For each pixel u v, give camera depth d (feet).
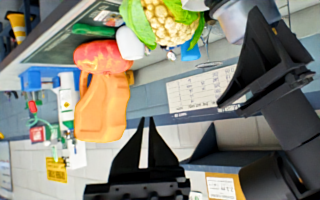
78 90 3.433
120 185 0.561
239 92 0.838
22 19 6.409
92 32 2.084
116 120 2.939
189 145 3.676
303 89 2.605
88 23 1.999
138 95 4.465
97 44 2.308
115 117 2.931
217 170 2.512
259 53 0.820
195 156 2.948
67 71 3.463
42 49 2.455
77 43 2.442
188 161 2.851
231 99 0.860
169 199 0.610
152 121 0.828
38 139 7.313
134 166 0.621
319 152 0.812
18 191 9.577
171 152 0.702
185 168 2.803
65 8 1.775
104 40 2.393
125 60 2.469
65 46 2.474
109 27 2.156
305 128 0.834
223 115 3.266
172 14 1.485
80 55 2.279
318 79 2.509
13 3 6.730
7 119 10.452
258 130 2.955
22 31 6.412
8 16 6.336
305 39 2.586
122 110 3.021
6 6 6.827
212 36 2.966
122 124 3.007
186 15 1.489
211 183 2.633
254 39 0.856
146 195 0.596
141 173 0.610
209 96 3.385
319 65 2.502
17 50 2.568
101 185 0.573
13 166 9.987
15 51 2.616
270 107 0.885
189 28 1.627
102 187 0.569
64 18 1.842
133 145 0.695
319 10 2.396
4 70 3.012
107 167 5.206
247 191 0.885
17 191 9.668
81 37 2.292
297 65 0.797
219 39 3.150
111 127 2.885
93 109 2.994
